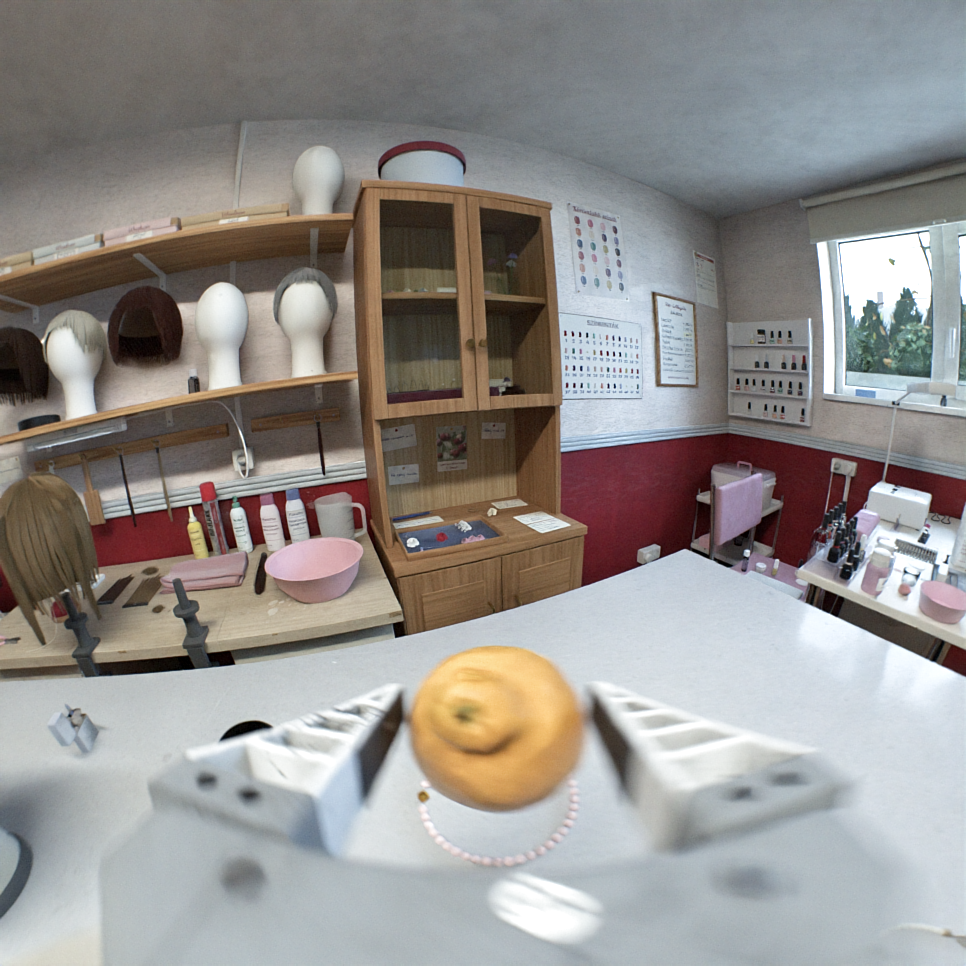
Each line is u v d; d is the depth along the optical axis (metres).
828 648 0.397
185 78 0.522
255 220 0.724
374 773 0.085
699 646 0.484
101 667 0.607
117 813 0.207
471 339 0.945
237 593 0.823
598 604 0.637
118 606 0.702
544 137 1.104
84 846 0.162
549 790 0.104
